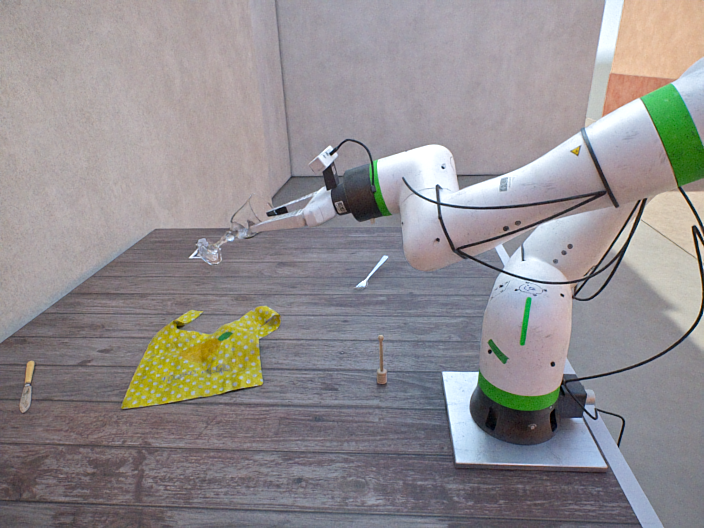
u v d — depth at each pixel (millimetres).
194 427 846
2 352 1086
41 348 1097
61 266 1415
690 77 538
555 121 5262
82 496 718
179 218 2163
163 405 902
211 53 2506
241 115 2981
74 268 1471
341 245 1633
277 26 5097
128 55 1750
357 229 1777
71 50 1449
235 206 2888
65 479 749
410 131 5446
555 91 5131
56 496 720
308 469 752
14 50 1237
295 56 5212
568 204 619
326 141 5580
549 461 736
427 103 5300
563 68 5029
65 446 813
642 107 555
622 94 8246
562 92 5130
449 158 797
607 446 780
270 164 4875
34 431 849
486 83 5158
